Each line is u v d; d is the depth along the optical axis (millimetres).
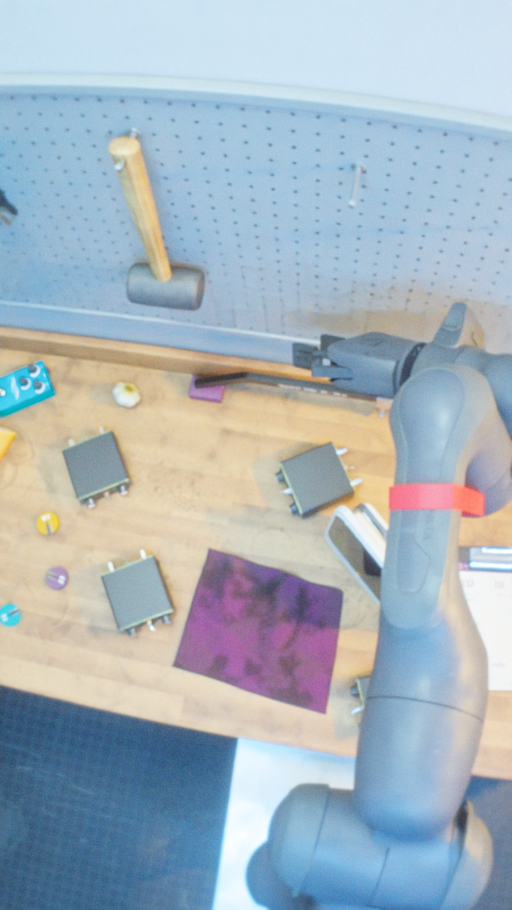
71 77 731
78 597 1327
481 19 580
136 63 713
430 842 642
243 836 1295
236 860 1283
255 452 1381
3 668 1298
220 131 775
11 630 1317
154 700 1269
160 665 1285
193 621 1300
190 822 2033
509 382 769
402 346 902
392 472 1354
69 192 931
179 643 1291
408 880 641
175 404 1416
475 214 825
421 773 609
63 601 1326
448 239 883
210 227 959
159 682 1277
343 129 738
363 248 940
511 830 1964
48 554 1352
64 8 648
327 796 692
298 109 716
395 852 646
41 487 1388
